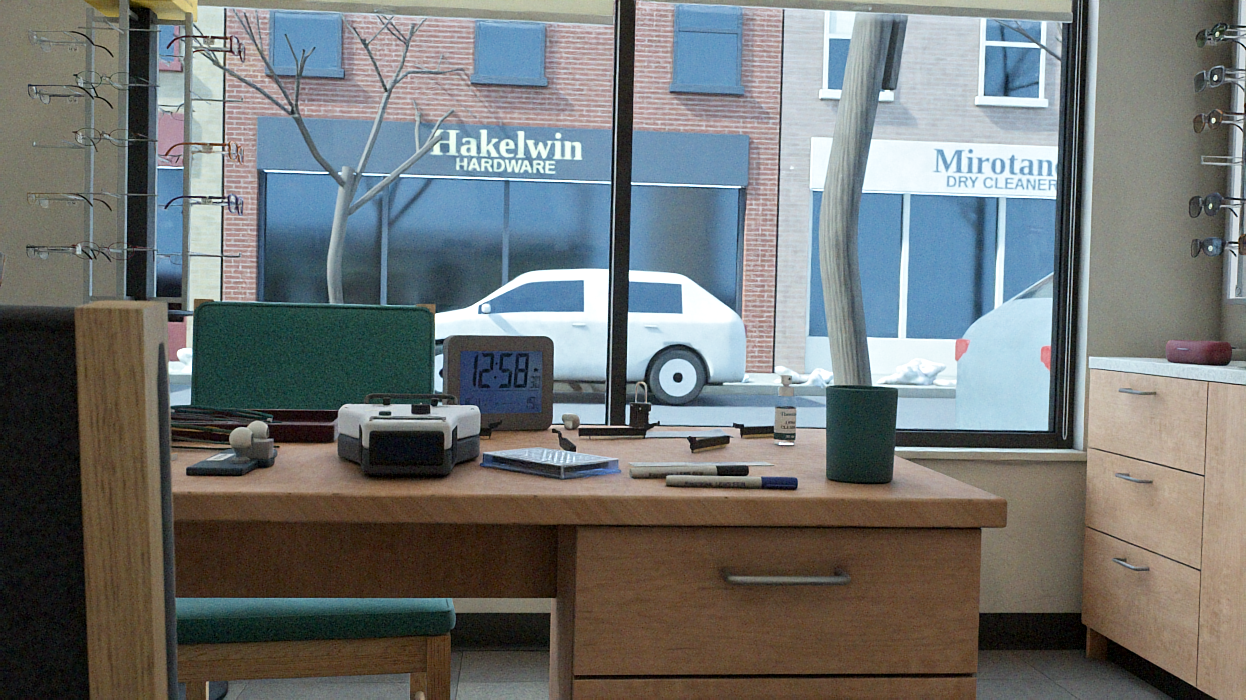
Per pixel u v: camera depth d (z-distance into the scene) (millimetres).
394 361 2148
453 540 1490
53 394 605
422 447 1145
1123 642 2994
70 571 621
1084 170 3313
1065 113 3333
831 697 1130
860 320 5147
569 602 1172
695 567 1114
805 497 1103
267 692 2769
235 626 1652
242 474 1146
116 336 599
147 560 616
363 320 2144
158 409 621
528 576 1501
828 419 1219
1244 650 2499
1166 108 3279
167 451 634
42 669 628
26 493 612
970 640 1141
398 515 1066
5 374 604
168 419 635
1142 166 3278
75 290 3025
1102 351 3285
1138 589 2928
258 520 1055
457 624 3139
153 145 2693
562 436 1563
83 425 605
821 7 3210
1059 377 3340
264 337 2103
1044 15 3269
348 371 2130
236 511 1053
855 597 1129
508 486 1123
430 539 1488
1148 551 2887
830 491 1141
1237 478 2536
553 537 1502
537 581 1502
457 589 1493
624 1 3190
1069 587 3298
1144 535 2906
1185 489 2733
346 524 1477
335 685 2831
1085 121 3313
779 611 1123
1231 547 2552
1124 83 3266
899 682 1136
